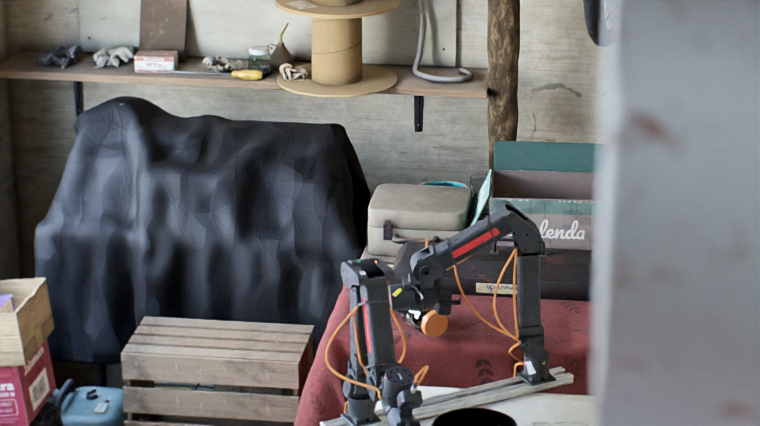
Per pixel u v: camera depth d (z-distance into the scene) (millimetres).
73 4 5925
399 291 4328
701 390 1001
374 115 5947
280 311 5274
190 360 4984
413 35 5826
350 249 5191
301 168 5298
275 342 5095
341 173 5355
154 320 5206
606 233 965
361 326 4130
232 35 5886
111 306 5322
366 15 5471
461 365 4615
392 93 5642
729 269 948
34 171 6130
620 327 992
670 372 1001
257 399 5003
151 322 5193
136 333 5128
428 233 5119
